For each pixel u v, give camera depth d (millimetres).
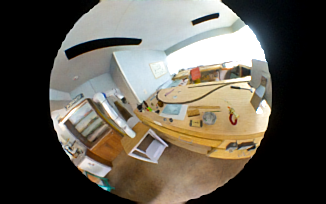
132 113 1980
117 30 406
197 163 535
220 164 306
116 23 299
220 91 525
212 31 866
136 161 869
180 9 314
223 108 352
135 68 1164
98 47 415
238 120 201
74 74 418
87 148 496
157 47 1562
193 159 630
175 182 350
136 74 1182
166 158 825
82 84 840
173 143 996
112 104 1493
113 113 527
